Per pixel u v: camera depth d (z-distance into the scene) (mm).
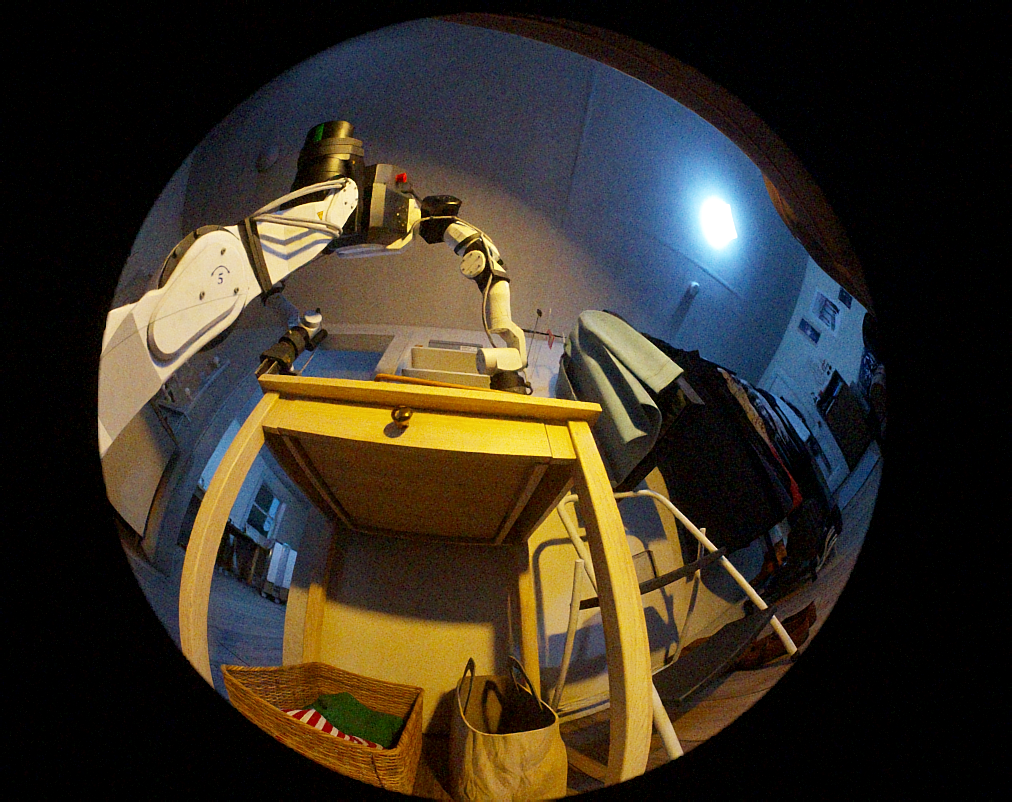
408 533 658
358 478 440
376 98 504
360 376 2121
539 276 1600
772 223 735
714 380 844
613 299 1700
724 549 351
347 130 196
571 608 384
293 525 3890
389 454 384
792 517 708
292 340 539
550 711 145
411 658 412
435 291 1652
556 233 1377
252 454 283
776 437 685
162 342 51
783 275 1095
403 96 548
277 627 705
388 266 1485
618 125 699
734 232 998
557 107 674
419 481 442
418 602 556
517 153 978
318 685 195
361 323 1768
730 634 160
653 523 848
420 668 392
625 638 166
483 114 749
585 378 1053
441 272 1558
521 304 1749
